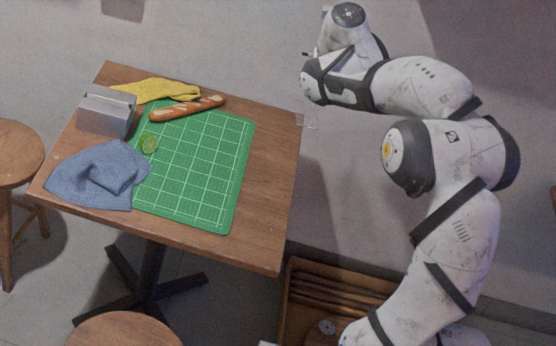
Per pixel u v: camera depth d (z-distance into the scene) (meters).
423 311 0.950
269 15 1.881
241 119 1.885
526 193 1.914
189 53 2.032
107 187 1.594
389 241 2.179
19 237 2.128
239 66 2.002
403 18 1.757
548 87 1.718
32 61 2.240
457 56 1.762
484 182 0.945
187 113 1.862
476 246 0.904
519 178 1.895
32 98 2.329
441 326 0.942
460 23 1.711
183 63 2.058
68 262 2.269
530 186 1.896
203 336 2.086
